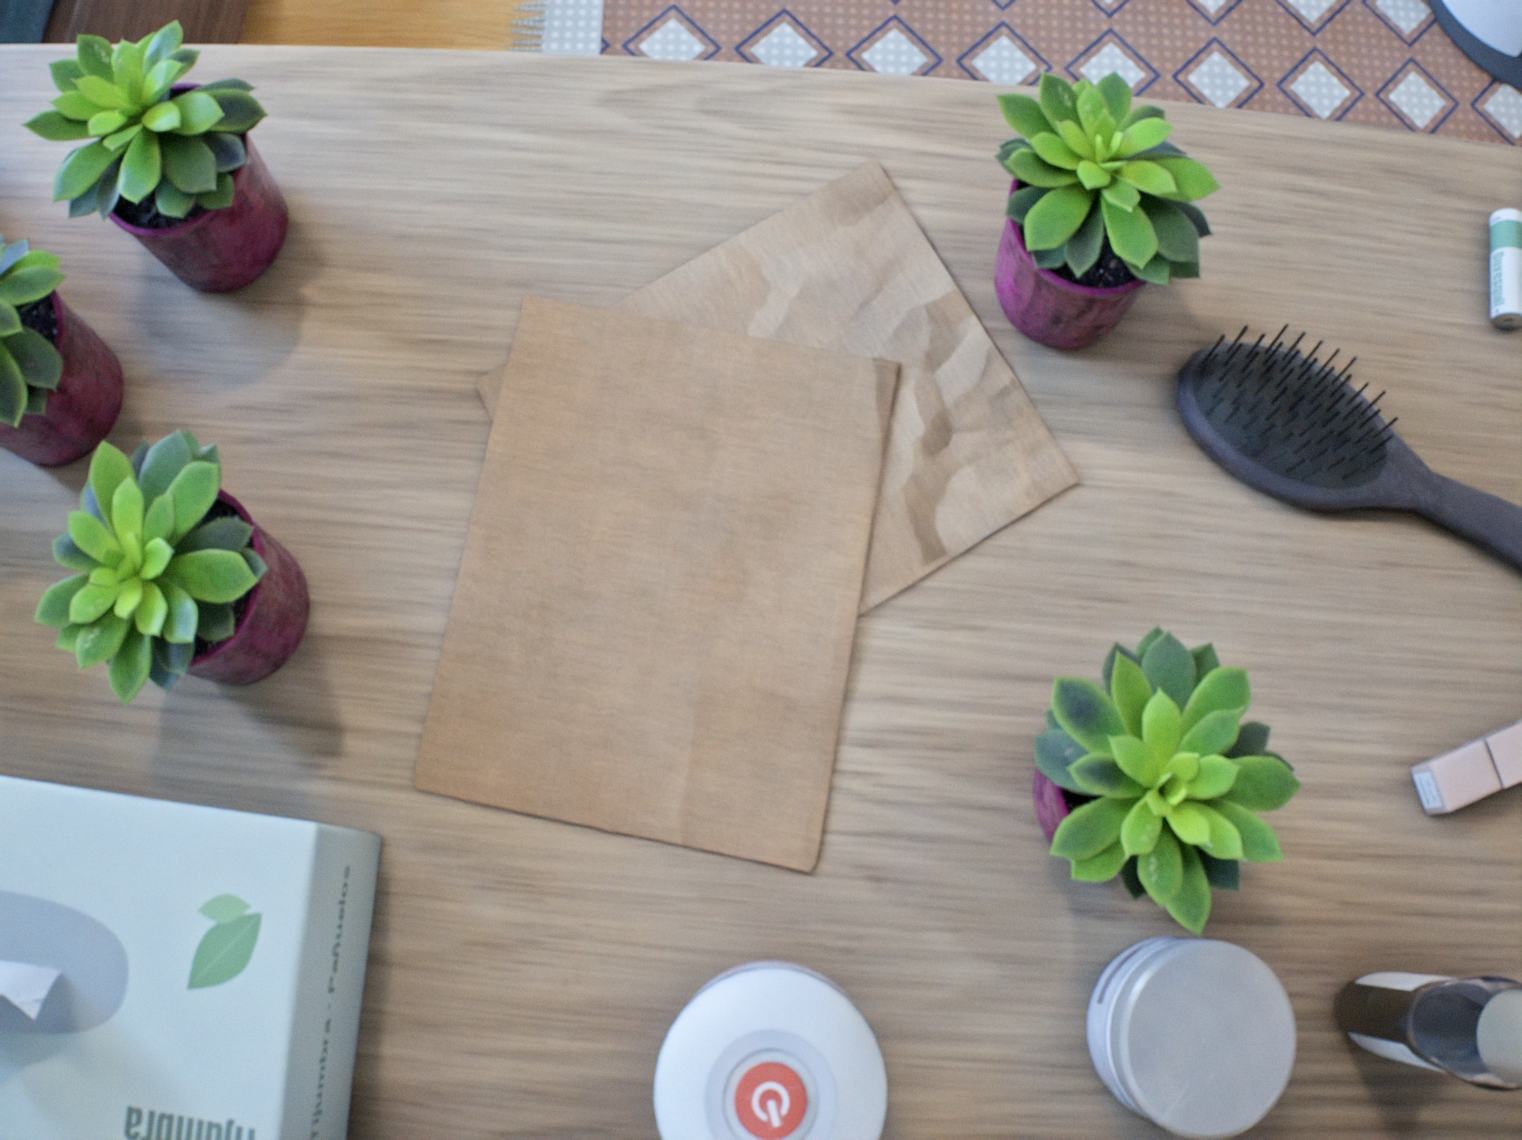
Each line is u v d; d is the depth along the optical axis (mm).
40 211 525
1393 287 519
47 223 524
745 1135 360
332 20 1473
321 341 510
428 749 468
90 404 479
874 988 450
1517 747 453
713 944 454
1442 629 483
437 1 1479
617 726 471
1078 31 1469
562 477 494
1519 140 1444
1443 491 485
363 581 486
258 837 391
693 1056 368
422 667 478
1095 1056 432
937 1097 441
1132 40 1467
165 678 408
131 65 442
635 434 498
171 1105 370
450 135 533
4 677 475
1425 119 1448
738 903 457
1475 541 486
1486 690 477
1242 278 519
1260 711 475
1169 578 488
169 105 436
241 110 455
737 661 476
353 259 519
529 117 535
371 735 471
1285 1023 399
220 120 452
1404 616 484
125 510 398
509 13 1475
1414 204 529
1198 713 389
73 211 439
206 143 452
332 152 531
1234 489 497
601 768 467
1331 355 480
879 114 536
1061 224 431
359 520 492
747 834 461
